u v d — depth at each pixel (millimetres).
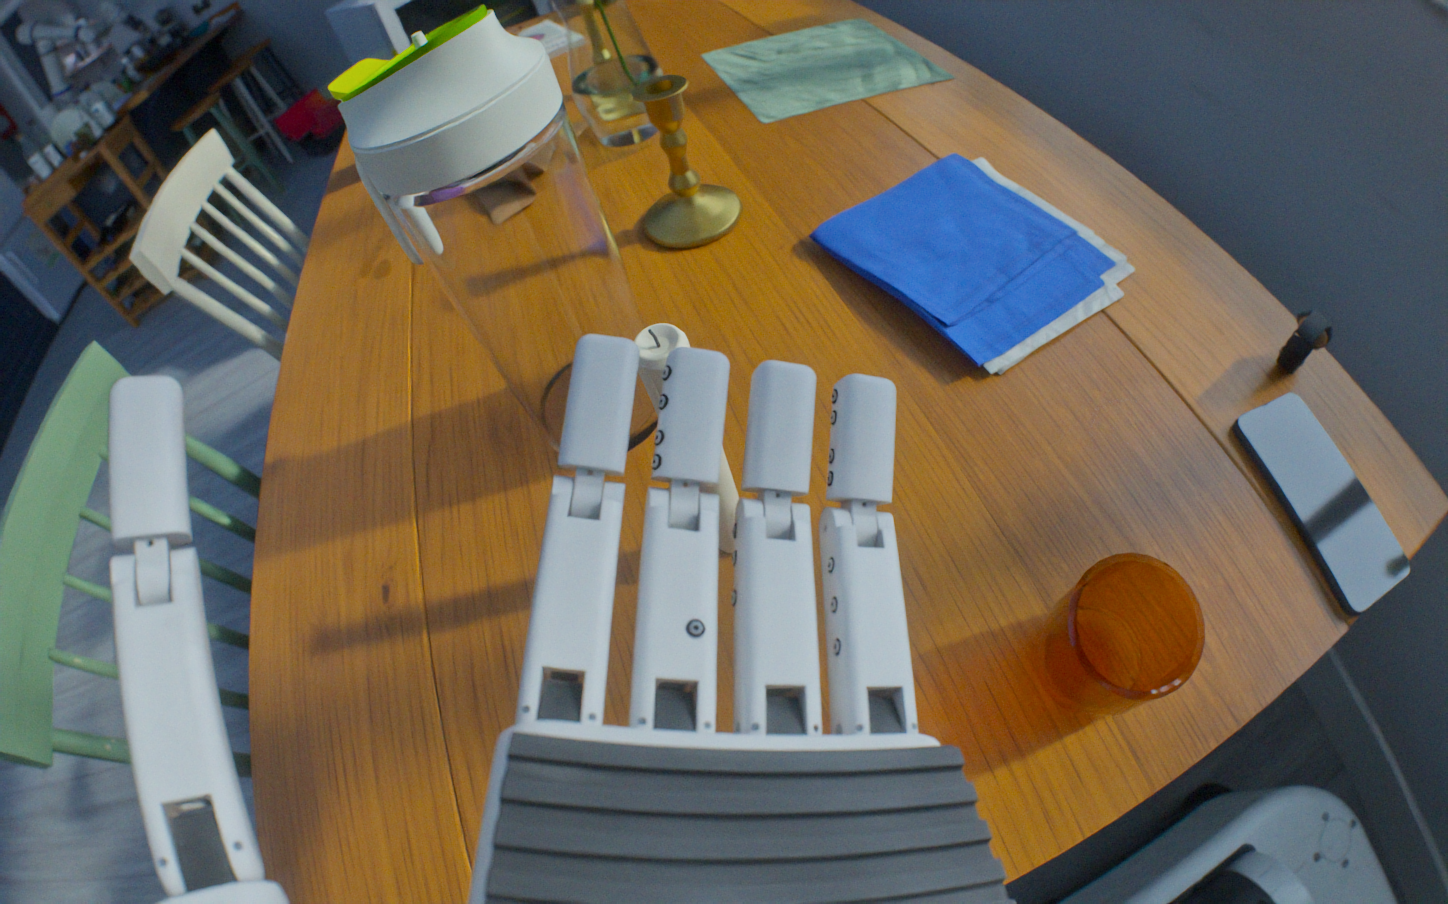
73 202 1905
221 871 53
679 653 107
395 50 1280
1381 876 350
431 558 380
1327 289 587
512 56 212
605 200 574
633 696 103
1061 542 317
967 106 581
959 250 439
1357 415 311
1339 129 476
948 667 292
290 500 432
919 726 279
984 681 284
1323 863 389
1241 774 739
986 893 70
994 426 366
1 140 2432
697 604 114
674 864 70
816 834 75
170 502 77
